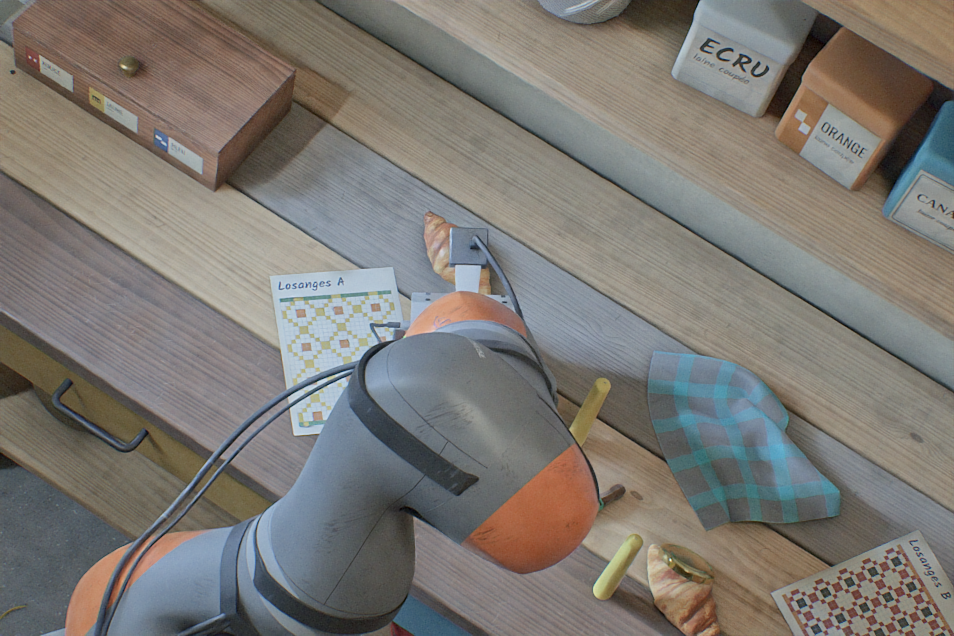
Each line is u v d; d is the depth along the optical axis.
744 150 1.787
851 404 2.134
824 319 2.190
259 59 2.119
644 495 2.019
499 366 1.387
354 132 2.197
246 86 2.095
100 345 1.983
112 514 2.453
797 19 1.728
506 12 1.819
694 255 2.201
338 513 1.409
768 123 1.811
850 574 2.016
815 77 1.704
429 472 1.353
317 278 2.079
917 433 2.131
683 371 2.099
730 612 1.965
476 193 2.185
